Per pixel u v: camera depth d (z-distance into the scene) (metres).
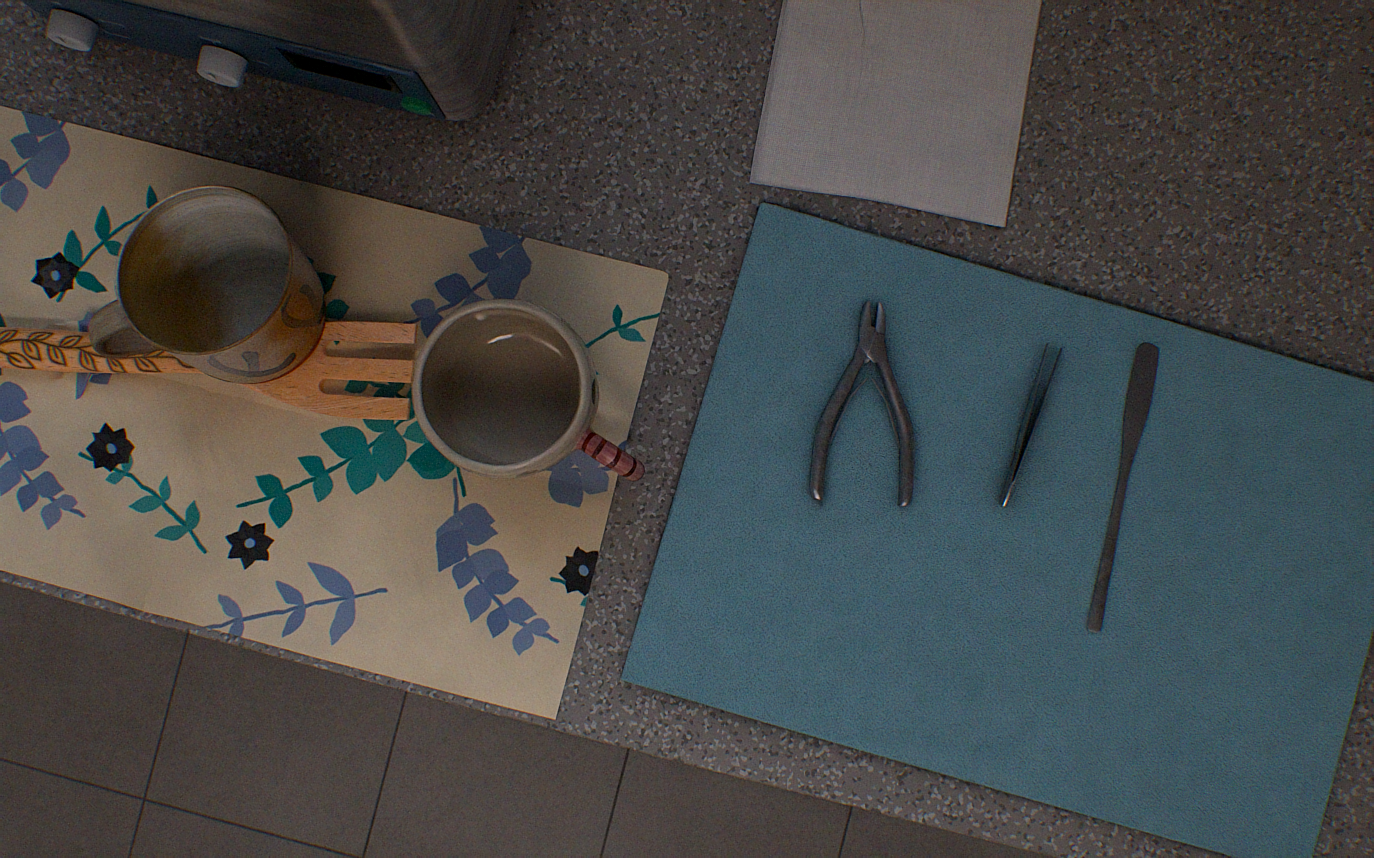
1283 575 0.660
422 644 0.663
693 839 1.542
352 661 0.663
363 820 1.544
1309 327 0.674
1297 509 0.662
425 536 0.667
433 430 0.599
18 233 0.676
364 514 0.667
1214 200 0.678
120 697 1.553
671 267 0.676
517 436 0.663
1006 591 0.660
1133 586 0.660
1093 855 0.657
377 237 0.676
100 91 0.682
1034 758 0.654
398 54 0.561
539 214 0.678
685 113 0.681
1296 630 0.658
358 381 0.671
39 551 0.666
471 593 0.665
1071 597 0.659
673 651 0.658
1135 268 0.676
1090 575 0.660
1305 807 0.653
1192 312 0.674
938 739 0.655
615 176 0.679
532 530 0.666
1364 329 0.673
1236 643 0.658
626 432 0.670
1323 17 0.684
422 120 0.681
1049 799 0.653
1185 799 0.653
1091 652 0.658
